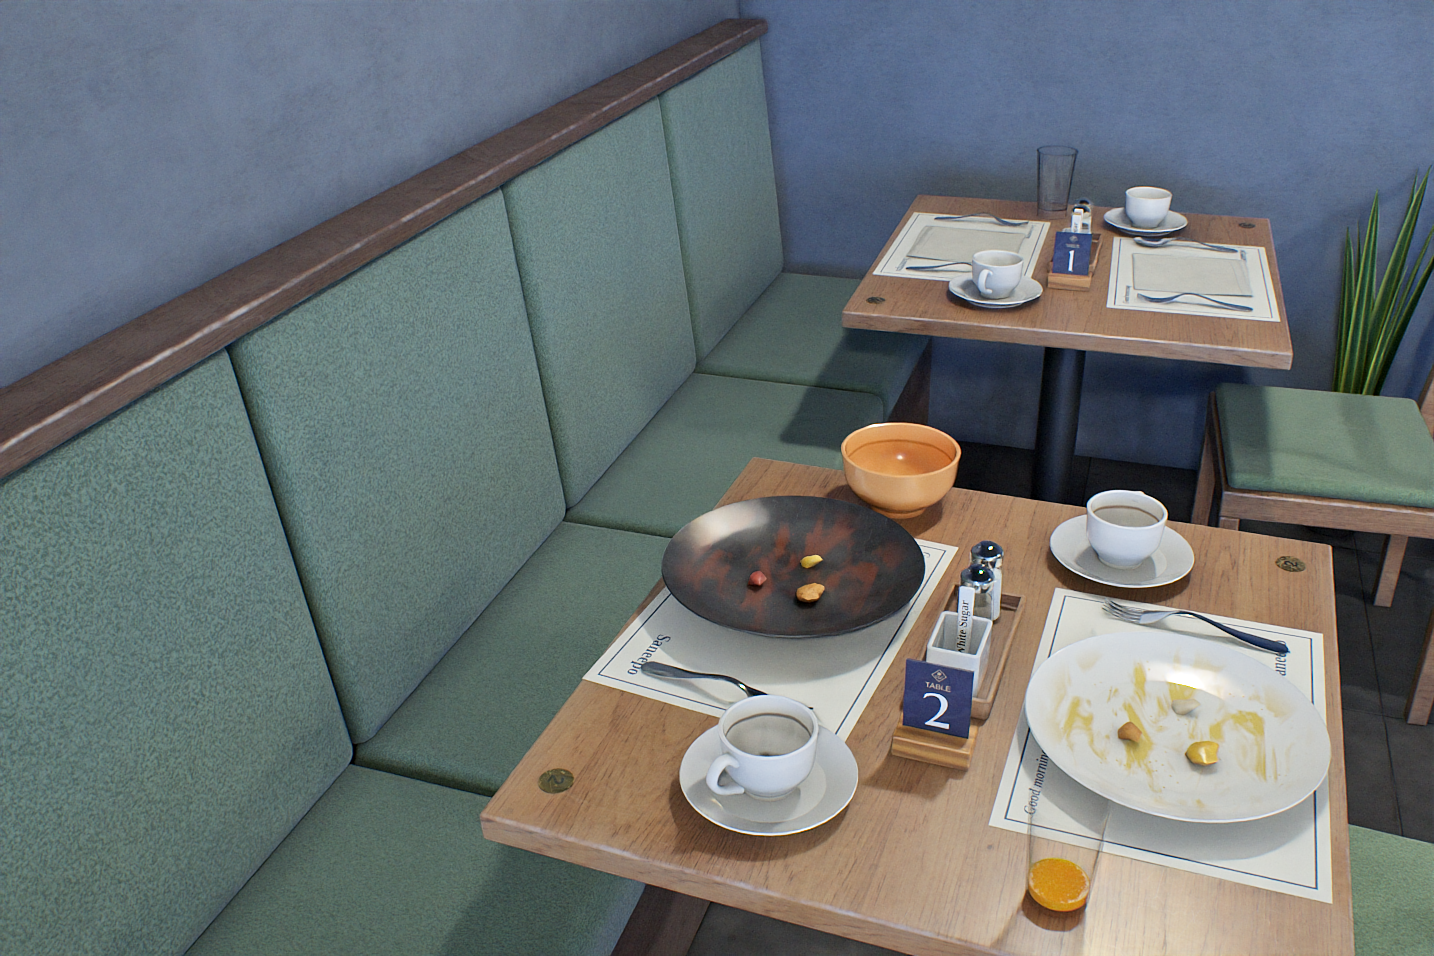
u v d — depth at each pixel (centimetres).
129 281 131.1
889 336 275.8
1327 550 143.1
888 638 130.8
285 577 144.3
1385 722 229.5
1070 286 217.0
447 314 173.5
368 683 159.9
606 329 220.3
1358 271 262.1
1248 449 224.7
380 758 161.3
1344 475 215.5
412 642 168.8
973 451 327.0
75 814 117.4
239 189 145.1
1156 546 137.7
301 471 146.2
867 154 305.7
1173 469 315.7
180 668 129.5
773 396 251.0
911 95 295.8
